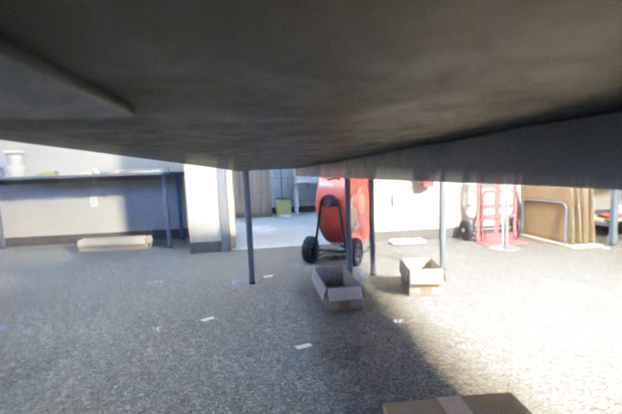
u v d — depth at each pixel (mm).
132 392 1228
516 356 1381
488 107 192
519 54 102
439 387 1204
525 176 292
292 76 116
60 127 207
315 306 1954
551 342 1479
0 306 2133
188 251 3518
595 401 1106
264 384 1253
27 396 1232
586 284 2169
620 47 99
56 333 1721
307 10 69
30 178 3405
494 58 105
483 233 3778
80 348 1560
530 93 158
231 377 1303
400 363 1360
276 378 1287
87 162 4123
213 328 1725
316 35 82
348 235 2435
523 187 3637
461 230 3609
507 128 305
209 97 143
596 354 1373
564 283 2201
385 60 103
